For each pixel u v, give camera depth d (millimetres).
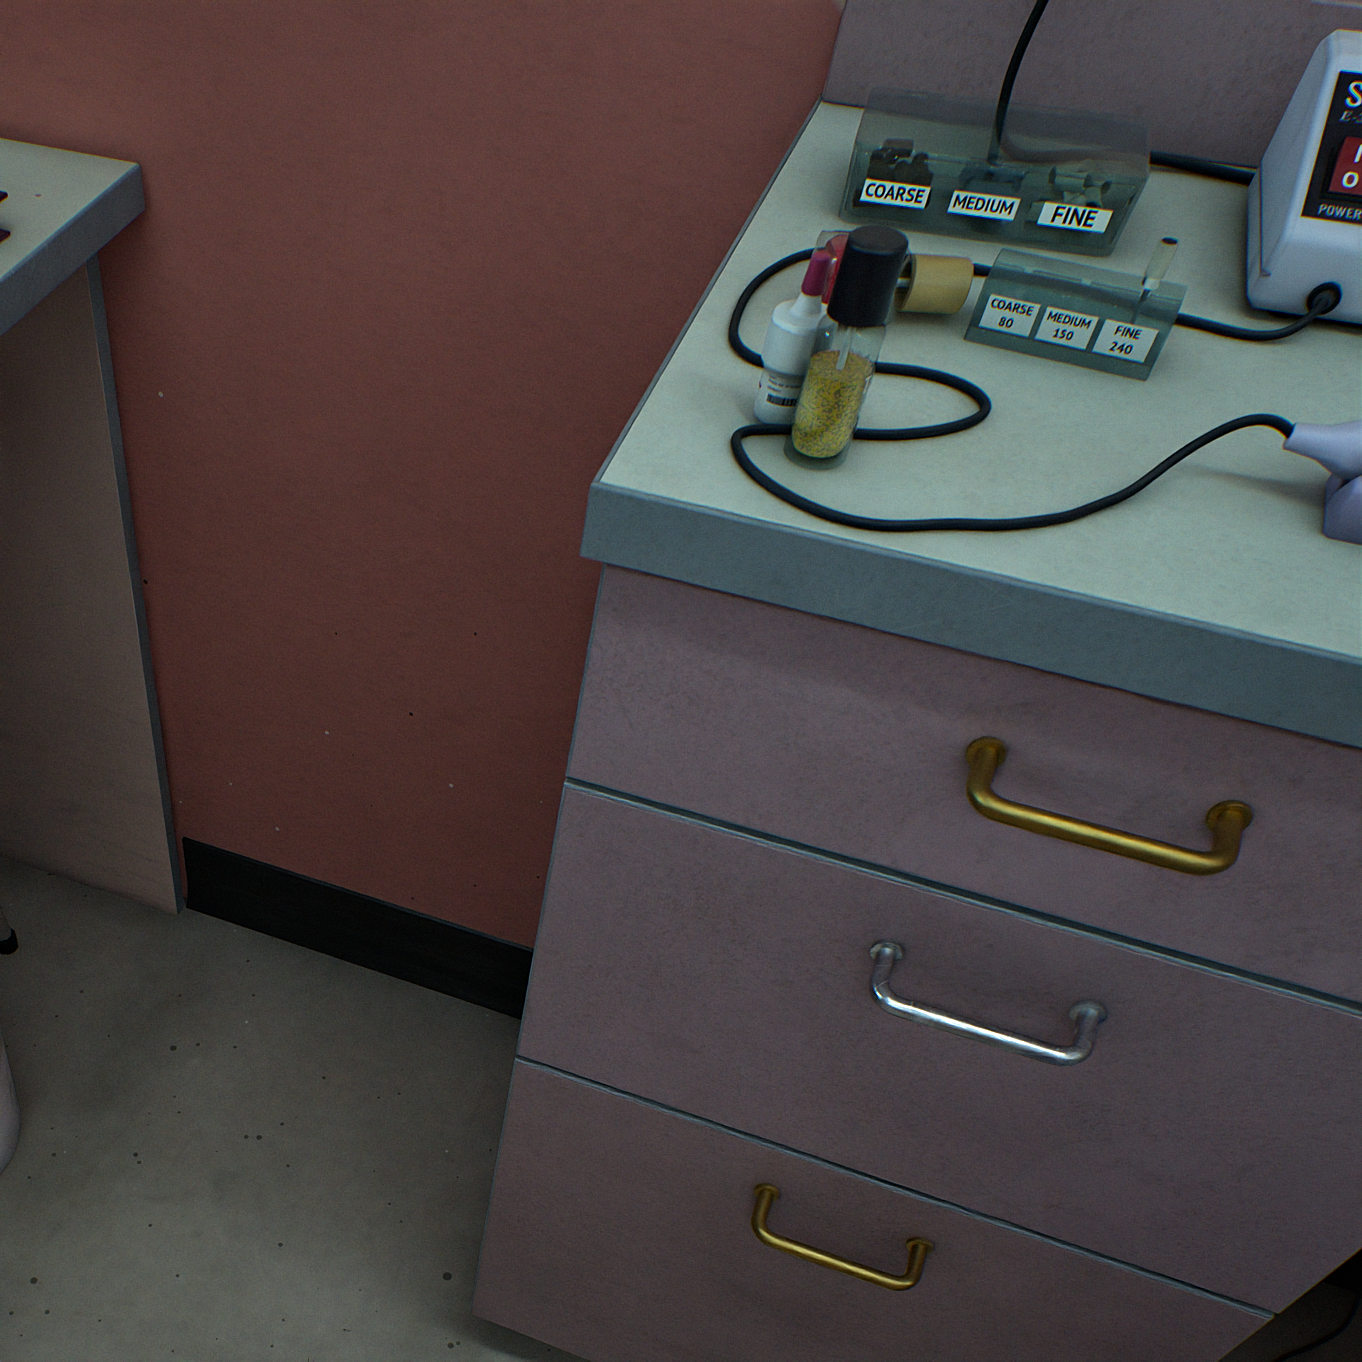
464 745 1241
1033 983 658
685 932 727
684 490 541
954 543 519
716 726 621
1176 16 667
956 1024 649
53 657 1333
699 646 594
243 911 1557
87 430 1113
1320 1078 631
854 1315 935
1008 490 539
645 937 742
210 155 934
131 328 1059
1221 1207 718
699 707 617
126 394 1106
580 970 784
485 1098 1427
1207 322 604
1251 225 640
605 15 782
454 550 1091
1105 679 520
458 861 1359
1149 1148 708
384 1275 1311
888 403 576
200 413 1091
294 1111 1420
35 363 1084
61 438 1129
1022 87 712
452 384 987
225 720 1343
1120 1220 757
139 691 1319
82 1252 1329
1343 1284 1287
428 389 997
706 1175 884
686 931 726
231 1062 1457
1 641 1346
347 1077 1444
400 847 1378
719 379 589
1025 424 566
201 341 1043
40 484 1176
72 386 1086
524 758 1223
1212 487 539
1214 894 582
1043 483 541
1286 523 524
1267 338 598
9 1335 1279
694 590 575
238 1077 1446
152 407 1106
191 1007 1500
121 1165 1385
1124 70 690
